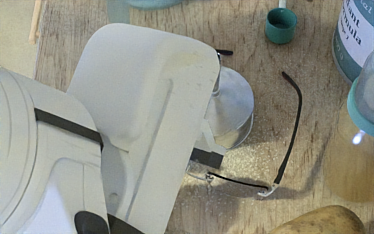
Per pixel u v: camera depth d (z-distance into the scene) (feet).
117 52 1.551
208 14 2.856
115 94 1.529
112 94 1.533
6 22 6.264
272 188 2.461
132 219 1.599
